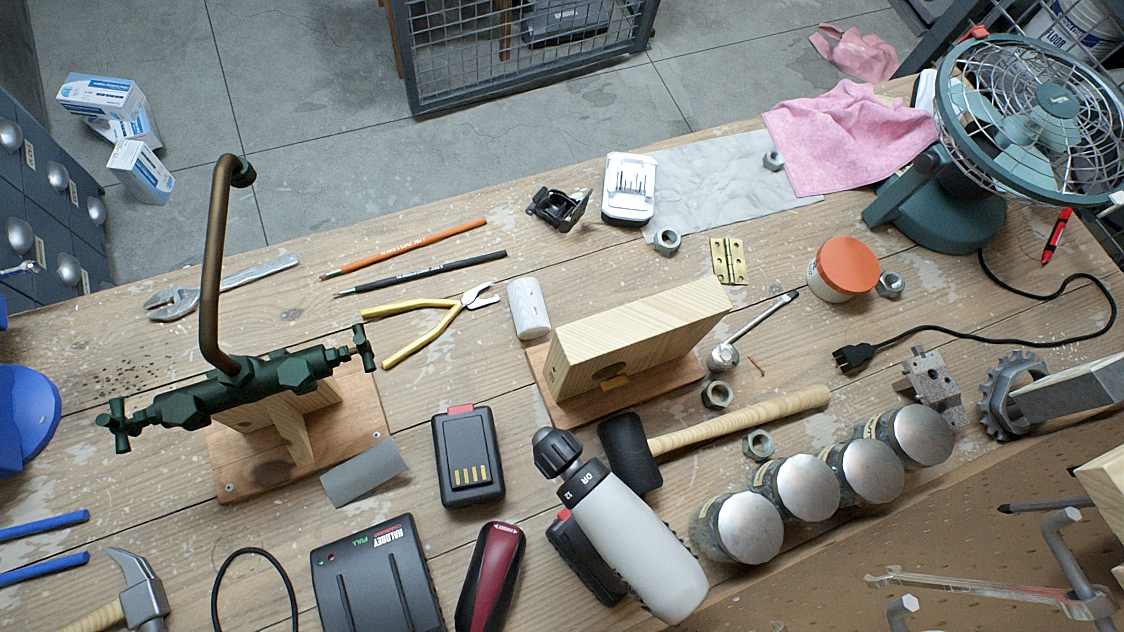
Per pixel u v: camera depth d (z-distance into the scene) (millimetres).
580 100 2131
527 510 704
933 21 2401
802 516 635
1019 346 873
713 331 825
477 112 2056
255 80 2002
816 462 660
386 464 676
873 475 662
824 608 435
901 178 833
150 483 669
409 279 799
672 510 724
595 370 658
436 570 668
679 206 899
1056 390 708
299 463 674
